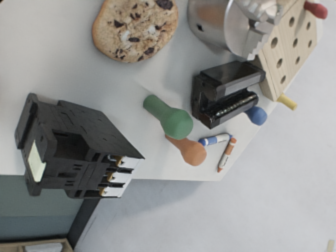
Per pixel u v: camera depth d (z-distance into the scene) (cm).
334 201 51.9
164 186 81.6
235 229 67.2
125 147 18.1
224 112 30.4
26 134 14.9
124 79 21.4
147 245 84.2
